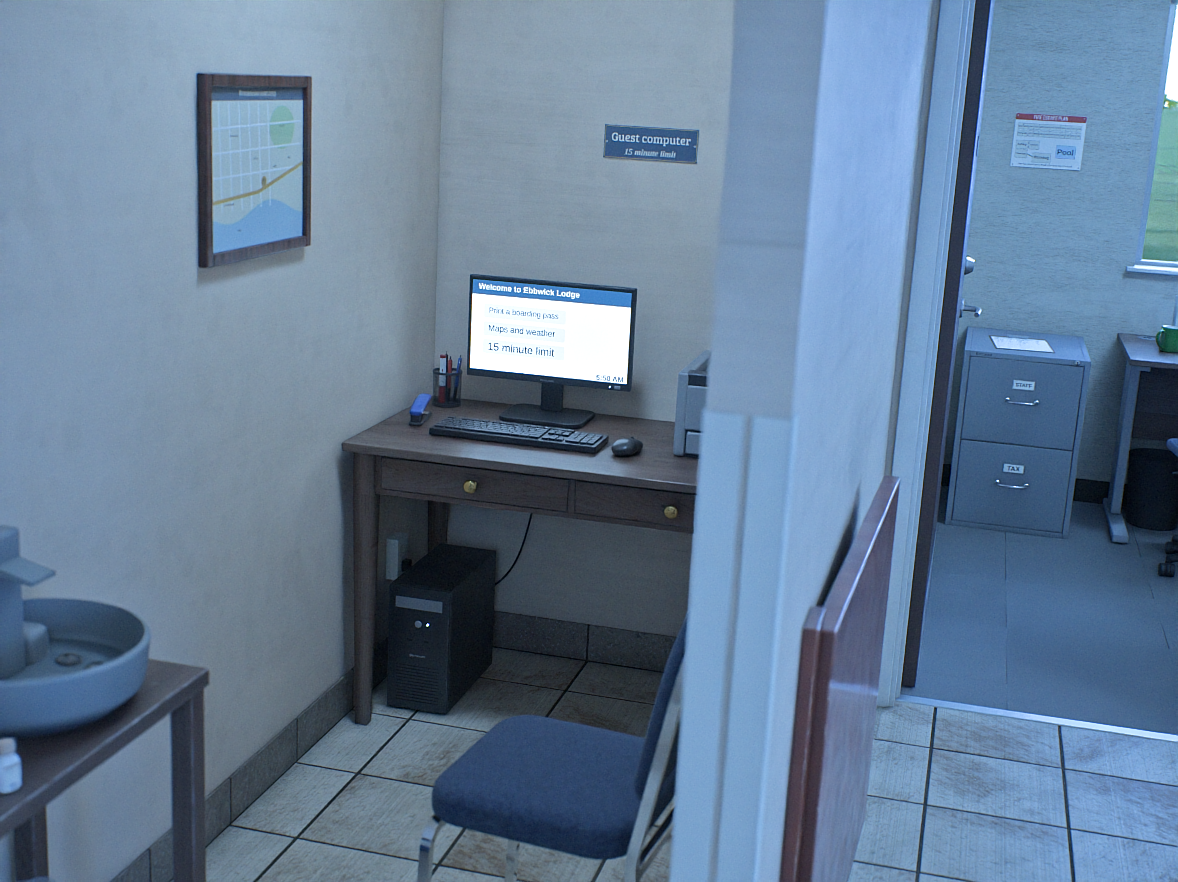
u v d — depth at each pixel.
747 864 1.854
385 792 3.530
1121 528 5.892
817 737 2.228
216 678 3.215
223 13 2.933
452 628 3.924
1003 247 6.267
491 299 3.999
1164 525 6.021
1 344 2.377
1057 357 5.725
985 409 5.819
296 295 3.386
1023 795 3.686
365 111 3.642
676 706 2.339
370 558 3.760
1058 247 6.210
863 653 2.702
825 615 2.251
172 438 2.924
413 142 3.965
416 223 4.050
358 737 3.810
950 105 3.774
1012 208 6.224
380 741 3.794
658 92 3.969
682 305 4.078
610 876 3.213
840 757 2.501
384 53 3.715
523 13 4.017
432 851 2.580
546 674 4.271
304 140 3.308
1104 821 3.576
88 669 2.107
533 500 3.622
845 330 2.307
